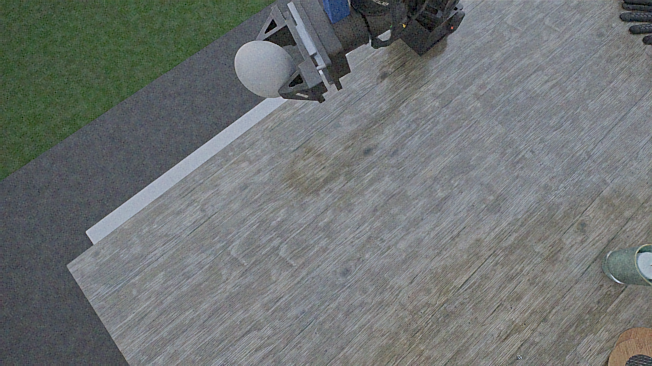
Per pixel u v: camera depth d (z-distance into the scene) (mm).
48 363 1204
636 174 601
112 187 1403
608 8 714
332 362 504
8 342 1223
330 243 557
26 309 1257
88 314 1254
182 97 1536
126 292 530
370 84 650
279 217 570
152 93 1540
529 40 686
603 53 679
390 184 590
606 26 699
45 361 1206
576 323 525
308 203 577
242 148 607
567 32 693
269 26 399
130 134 1477
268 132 617
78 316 1252
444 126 625
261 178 590
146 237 557
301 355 506
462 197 584
